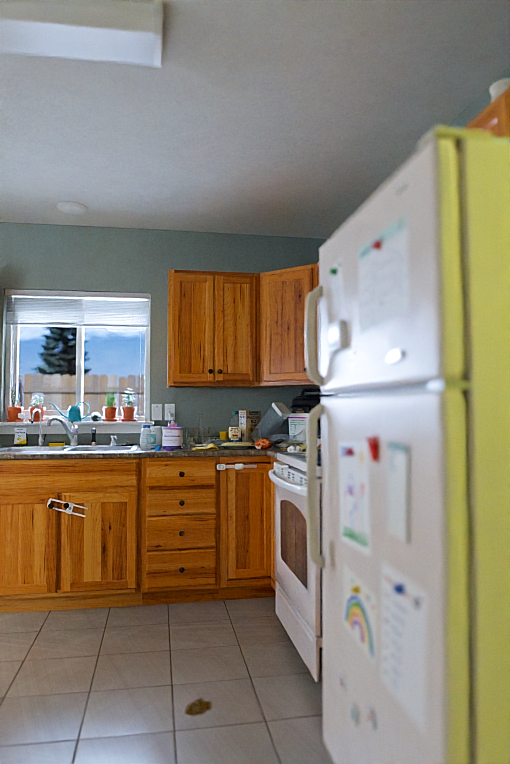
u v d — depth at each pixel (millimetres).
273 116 2342
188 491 3147
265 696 2136
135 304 3795
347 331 1474
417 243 1074
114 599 3125
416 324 1077
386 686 1196
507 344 1014
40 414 3503
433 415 1007
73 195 3199
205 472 3168
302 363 3399
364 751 1317
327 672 1617
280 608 2711
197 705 2065
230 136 2516
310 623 2168
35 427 3591
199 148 2632
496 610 980
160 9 1655
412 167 1095
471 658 979
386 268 1220
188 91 2150
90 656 2484
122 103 2231
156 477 3115
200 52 1909
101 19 1651
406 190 1122
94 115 2320
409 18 1734
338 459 1540
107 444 3682
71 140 2537
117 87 2116
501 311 1016
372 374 1299
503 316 1016
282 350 3487
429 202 1025
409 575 1096
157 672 2335
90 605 3098
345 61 1961
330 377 1618
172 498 3125
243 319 3579
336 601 1544
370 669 1289
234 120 2374
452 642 961
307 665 2211
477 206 1019
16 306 3638
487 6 1673
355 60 1955
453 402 987
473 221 1016
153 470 3114
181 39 1838
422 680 1032
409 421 1104
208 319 3529
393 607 1167
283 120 2375
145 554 3099
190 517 3141
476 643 971
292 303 3460
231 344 3555
